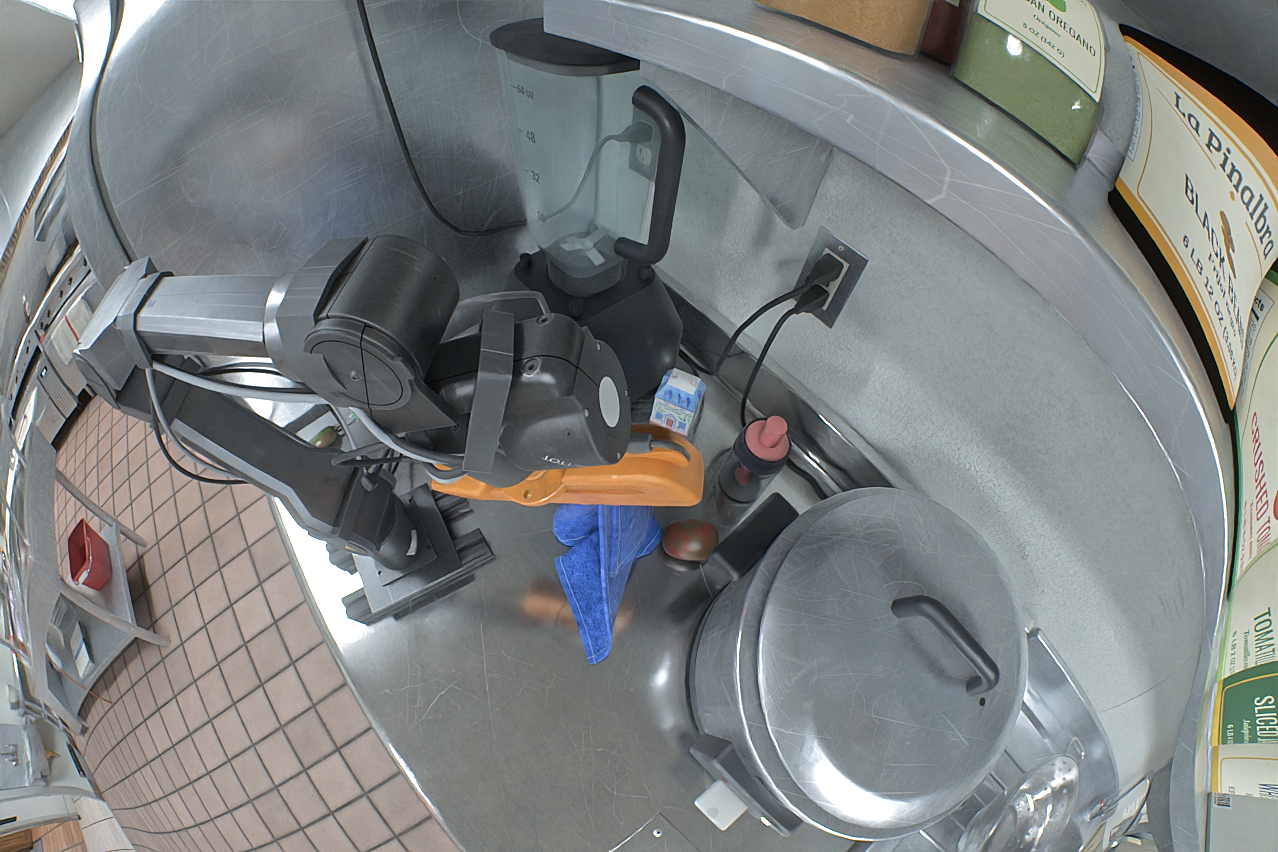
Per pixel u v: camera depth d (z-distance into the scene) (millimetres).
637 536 479
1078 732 378
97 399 1577
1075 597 379
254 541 1350
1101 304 89
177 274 356
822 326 551
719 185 553
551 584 547
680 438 277
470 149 539
